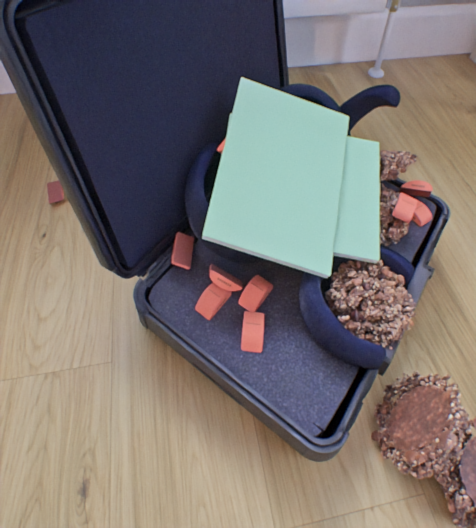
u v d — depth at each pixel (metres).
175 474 0.467
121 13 0.413
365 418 0.510
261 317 0.496
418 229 0.610
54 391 0.525
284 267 0.561
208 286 0.540
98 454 0.479
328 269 0.484
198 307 0.514
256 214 0.488
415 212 0.611
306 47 1.044
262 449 0.486
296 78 1.038
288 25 0.995
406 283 0.525
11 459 0.473
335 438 0.416
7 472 0.465
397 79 1.045
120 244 0.499
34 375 0.538
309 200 0.508
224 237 0.470
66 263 0.657
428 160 0.838
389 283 0.497
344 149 0.544
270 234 0.483
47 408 0.512
